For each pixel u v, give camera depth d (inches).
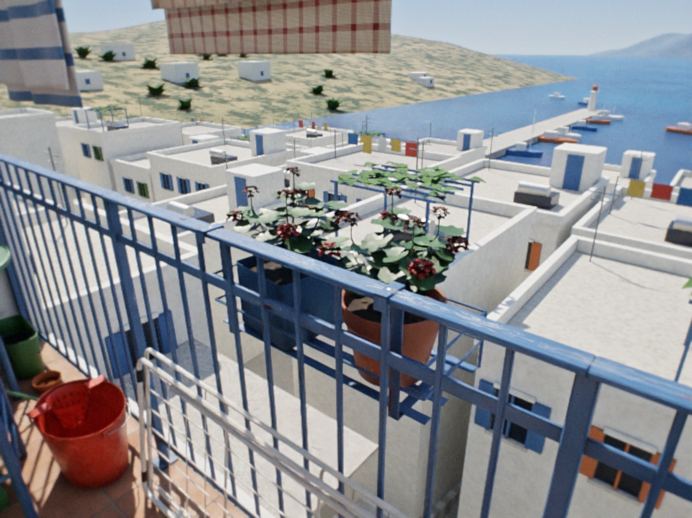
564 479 26.24
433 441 32.27
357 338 34.14
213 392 48.48
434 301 29.65
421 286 34.00
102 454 61.12
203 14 28.45
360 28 22.01
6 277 90.80
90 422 70.66
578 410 24.44
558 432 26.07
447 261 37.45
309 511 46.00
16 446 61.72
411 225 37.09
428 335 36.00
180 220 43.99
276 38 25.54
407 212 39.76
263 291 39.53
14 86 49.73
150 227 48.36
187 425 58.60
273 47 25.84
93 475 62.15
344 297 39.70
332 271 33.72
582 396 24.06
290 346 43.57
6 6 43.38
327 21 23.03
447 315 28.08
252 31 26.50
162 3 29.66
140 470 66.43
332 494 38.51
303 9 23.87
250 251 37.61
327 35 23.25
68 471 62.10
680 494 22.83
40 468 66.58
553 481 26.73
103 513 60.10
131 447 70.34
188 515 56.59
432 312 28.41
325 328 35.88
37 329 91.34
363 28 21.94
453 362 41.96
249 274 44.28
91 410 70.23
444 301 38.23
